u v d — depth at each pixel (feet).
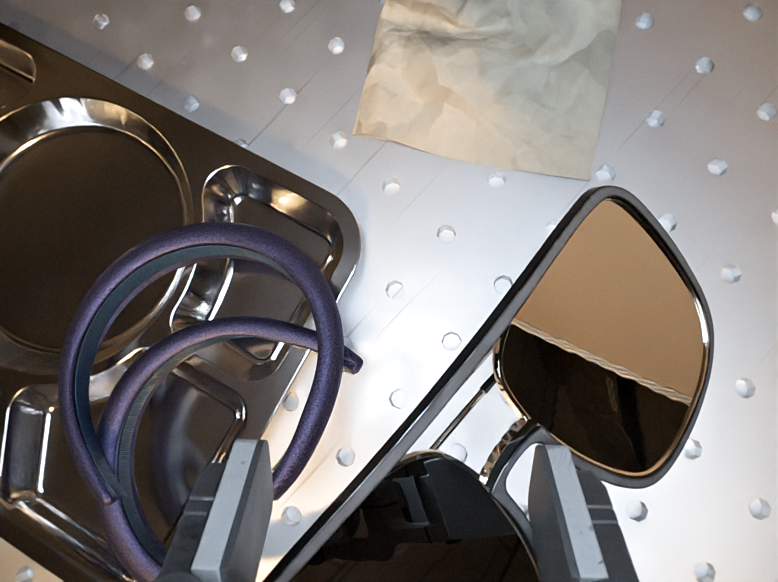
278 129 1.552
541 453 0.477
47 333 1.523
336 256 1.439
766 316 1.371
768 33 1.472
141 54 1.622
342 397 1.431
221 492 0.441
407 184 1.497
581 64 1.429
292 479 1.181
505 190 1.472
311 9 1.596
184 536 0.425
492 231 1.459
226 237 1.336
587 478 0.474
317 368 1.224
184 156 1.479
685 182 1.435
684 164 1.441
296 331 1.321
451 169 1.493
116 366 1.417
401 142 1.486
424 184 1.493
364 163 1.516
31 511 1.405
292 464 1.175
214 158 1.470
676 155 1.447
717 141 1.443
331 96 1.552
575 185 1.458
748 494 1.317
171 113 1.500
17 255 1.563
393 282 1.483
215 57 1.600
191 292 1.437
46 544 1.364
